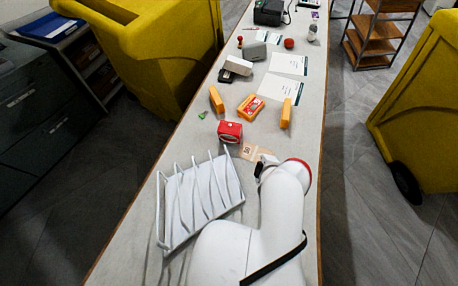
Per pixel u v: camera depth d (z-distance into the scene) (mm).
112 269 520
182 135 804
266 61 1194
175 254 529
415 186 1167
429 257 1089
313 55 1235
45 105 1223
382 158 1442
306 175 408
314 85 1050
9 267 1083
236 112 916
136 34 824
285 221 274
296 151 762
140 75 1357
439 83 1005
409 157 1222
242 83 1060
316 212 595
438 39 1010
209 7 1338
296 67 1155
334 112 1817
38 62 1151
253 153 754
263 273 245
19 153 1166
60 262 1071
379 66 2249
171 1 1009
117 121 1650
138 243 545
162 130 1624
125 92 1913
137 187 1272
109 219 1160
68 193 1259
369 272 1032
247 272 248
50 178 1324
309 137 812
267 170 525
